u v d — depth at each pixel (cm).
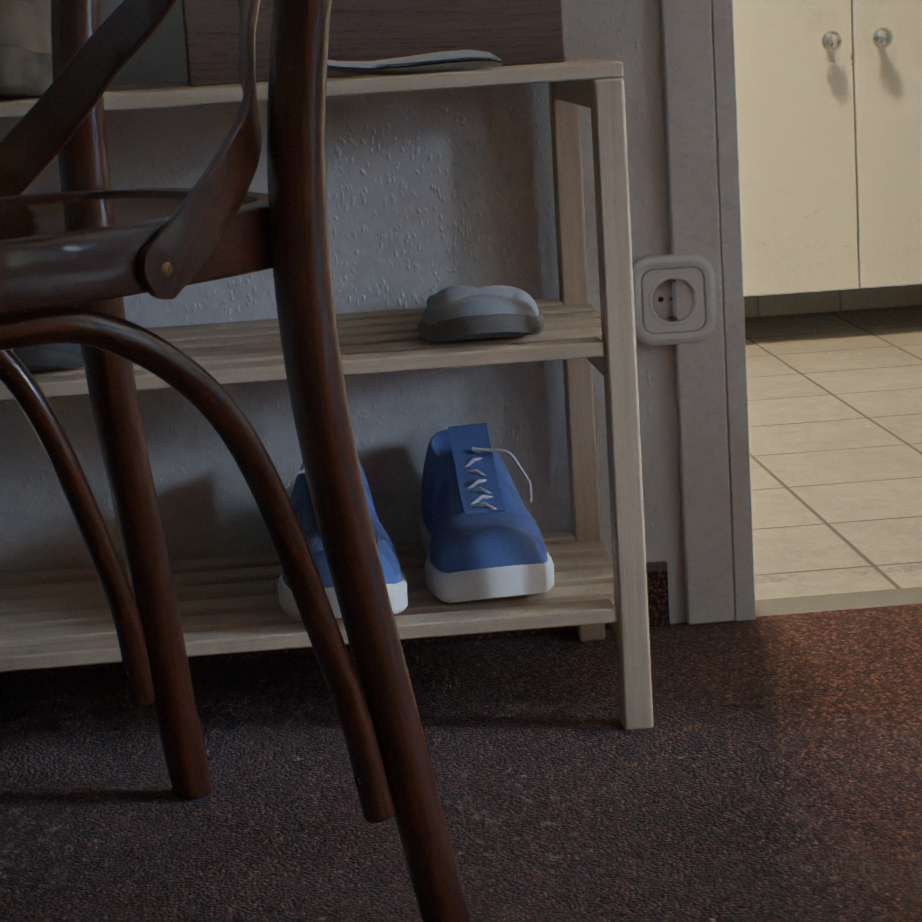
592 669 203.0
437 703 195.9
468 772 177.7
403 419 210.9
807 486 271.9
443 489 196.9
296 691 202.1
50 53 177.1
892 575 228.6
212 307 207.7
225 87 174.2
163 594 169.4
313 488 140.1
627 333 179.5
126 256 128.4
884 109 375.7
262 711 196.8
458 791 173.5
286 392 209.6
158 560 168.6
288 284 137.0
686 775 173.9
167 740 173.4
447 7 182.6
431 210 207.6
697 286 209.2
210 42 181.0
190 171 205.4
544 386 211.3
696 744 180.9
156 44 203.2
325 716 194.3
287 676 206.9
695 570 214.2
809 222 378.1
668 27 205.1
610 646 209.9
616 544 182.5
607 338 179.5
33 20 174.6
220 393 133.5
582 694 195.9
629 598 183.3
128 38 155.8
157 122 204.4
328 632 140.2
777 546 243.5
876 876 151.8
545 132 207.1
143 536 167.5
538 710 192.2
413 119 206.1
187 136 204.9
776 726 184.1
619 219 177.8
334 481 139.4
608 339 179.5
